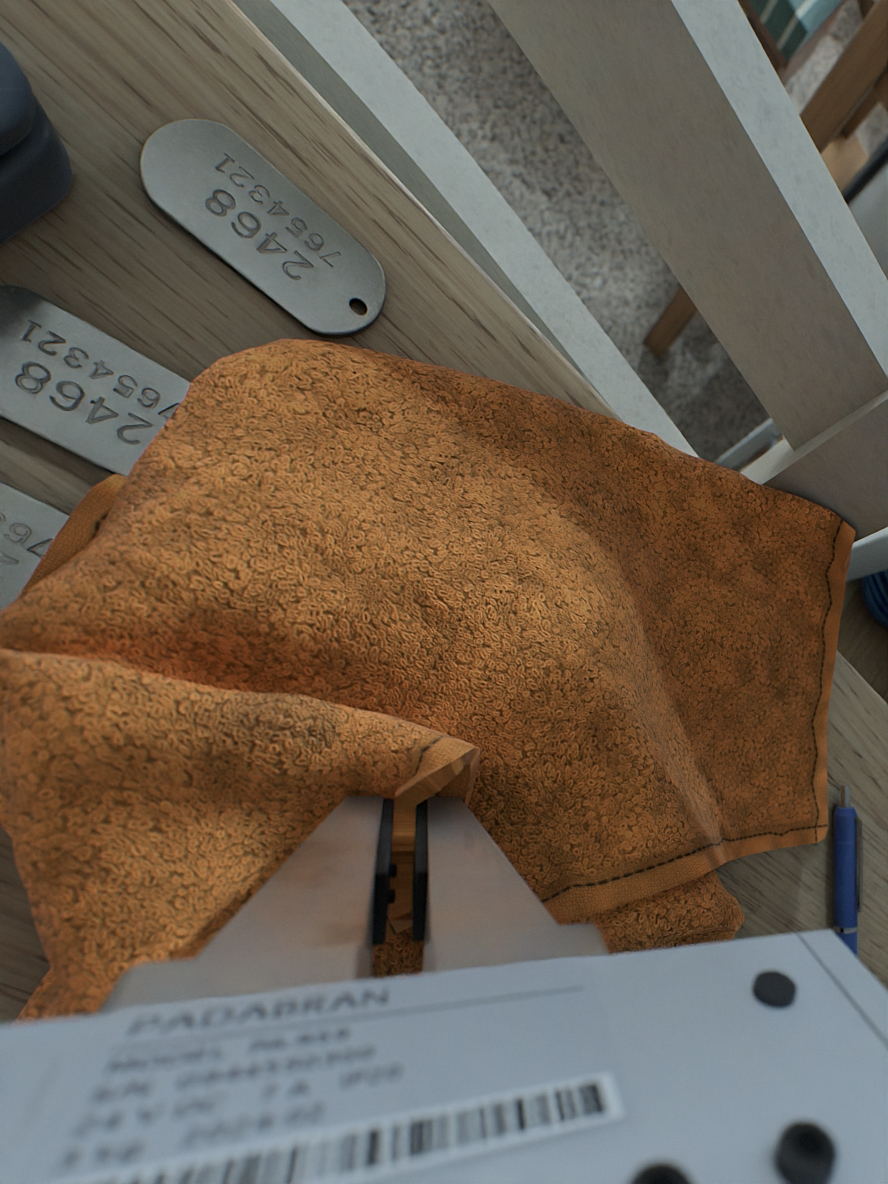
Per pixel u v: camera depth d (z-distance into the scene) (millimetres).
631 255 945
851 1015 85
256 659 130
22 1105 52
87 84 143
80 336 143
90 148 144
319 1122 55
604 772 157
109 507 140
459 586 148
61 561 139
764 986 84
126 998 71
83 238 144
